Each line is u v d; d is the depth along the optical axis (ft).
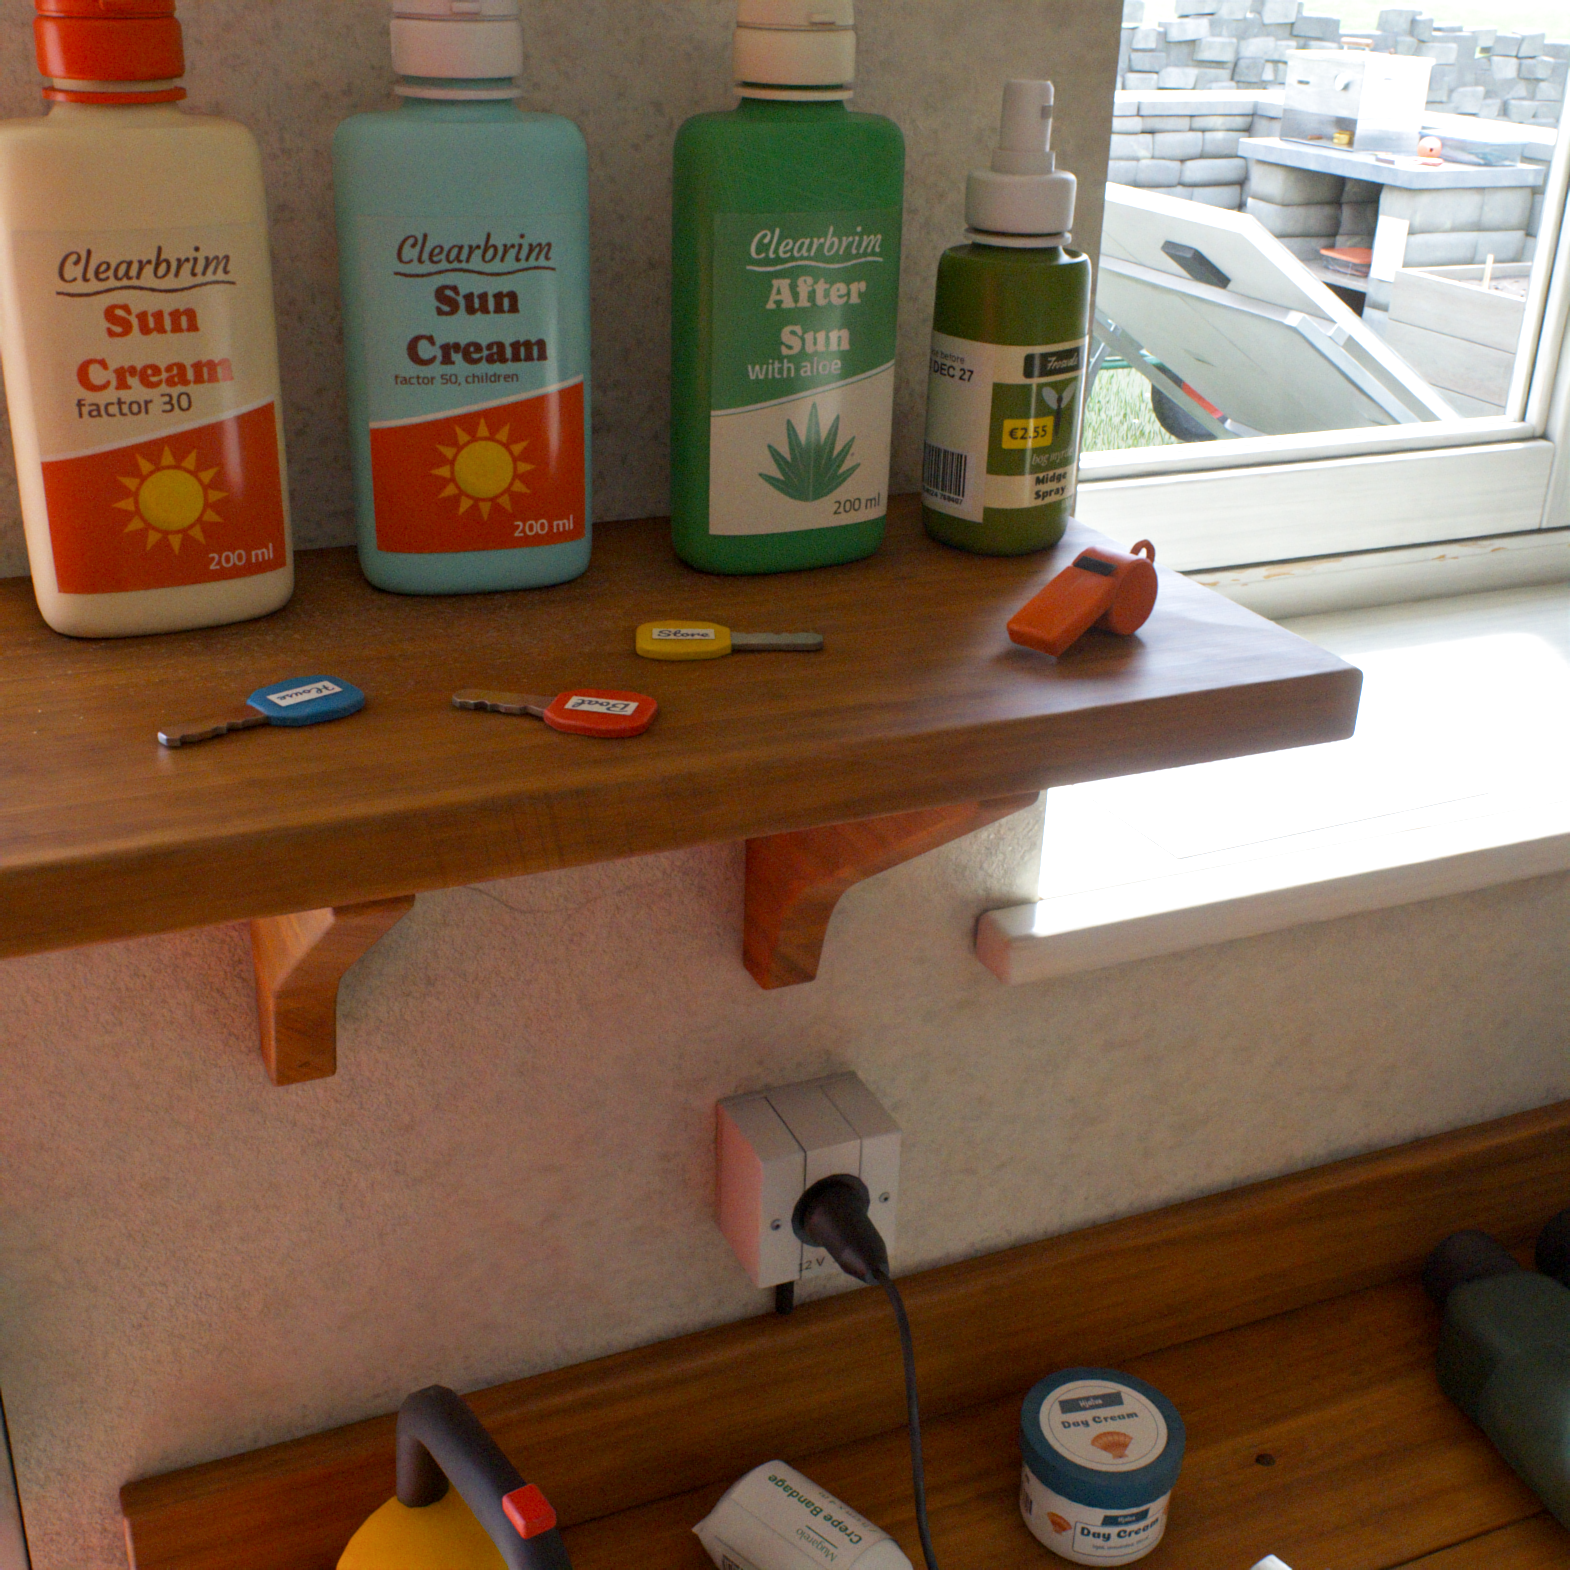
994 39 2.038
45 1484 2.263
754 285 1.774
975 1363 2.738
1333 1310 2.996
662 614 1.792
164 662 1.642
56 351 1.571
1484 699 3.238
